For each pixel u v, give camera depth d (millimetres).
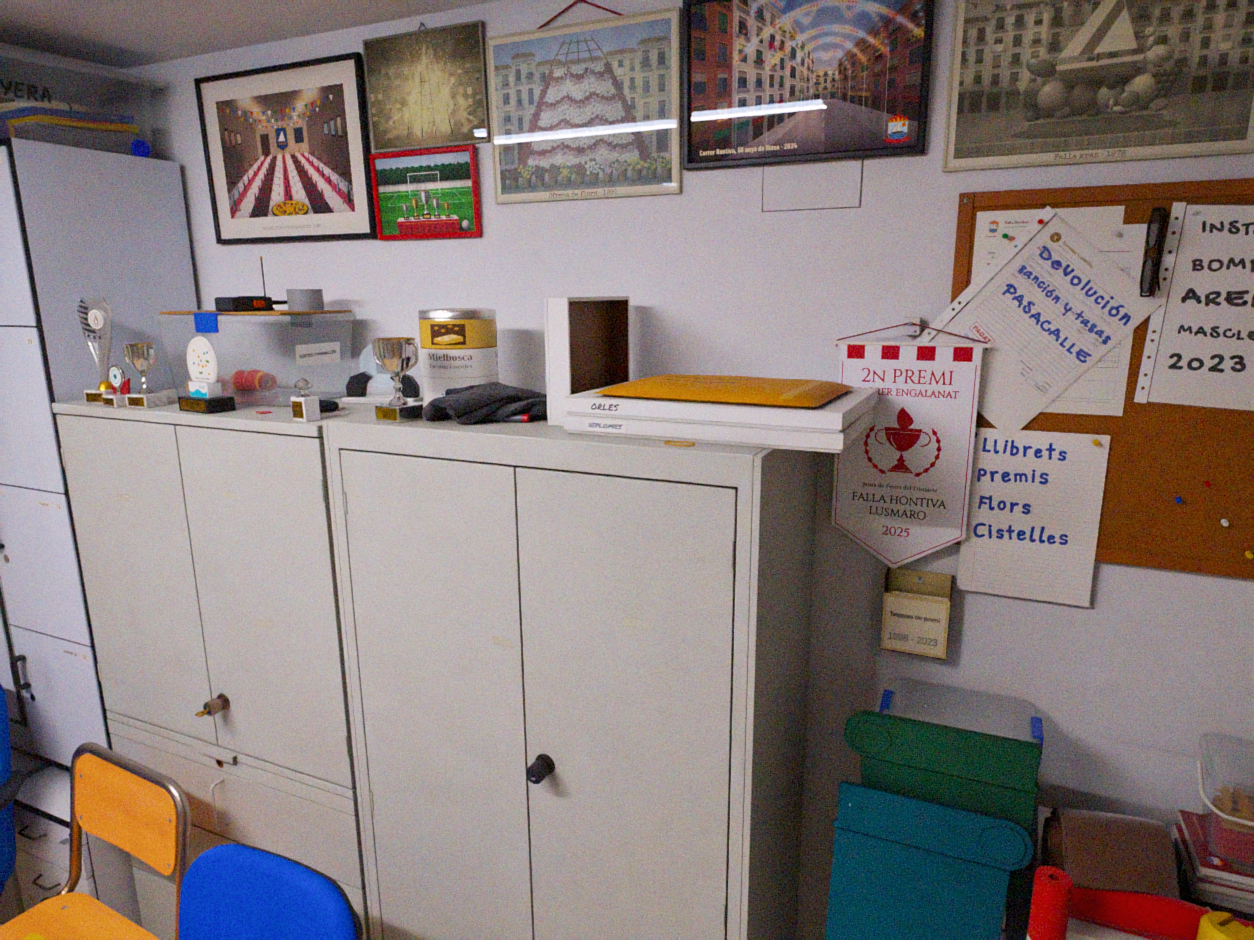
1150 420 1282
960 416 1375
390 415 1447
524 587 1367
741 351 1555
